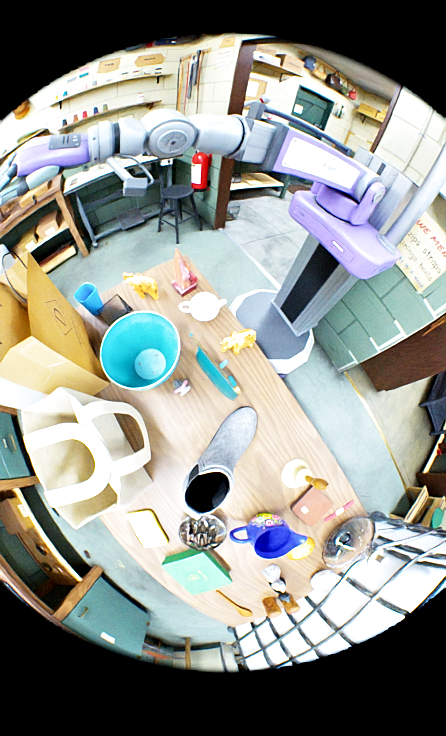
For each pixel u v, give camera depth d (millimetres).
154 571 299
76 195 1058
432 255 454
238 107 639
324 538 374
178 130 123
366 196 312
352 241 394
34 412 271
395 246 401
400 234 356
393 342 870
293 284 1003
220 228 1850
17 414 988
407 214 294
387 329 876
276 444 479
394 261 448
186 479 330
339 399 1331
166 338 499
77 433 261
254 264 1696
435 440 1245
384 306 833
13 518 407
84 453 382
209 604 253
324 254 724
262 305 1236
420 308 636
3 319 238
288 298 1098
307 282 903
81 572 567
